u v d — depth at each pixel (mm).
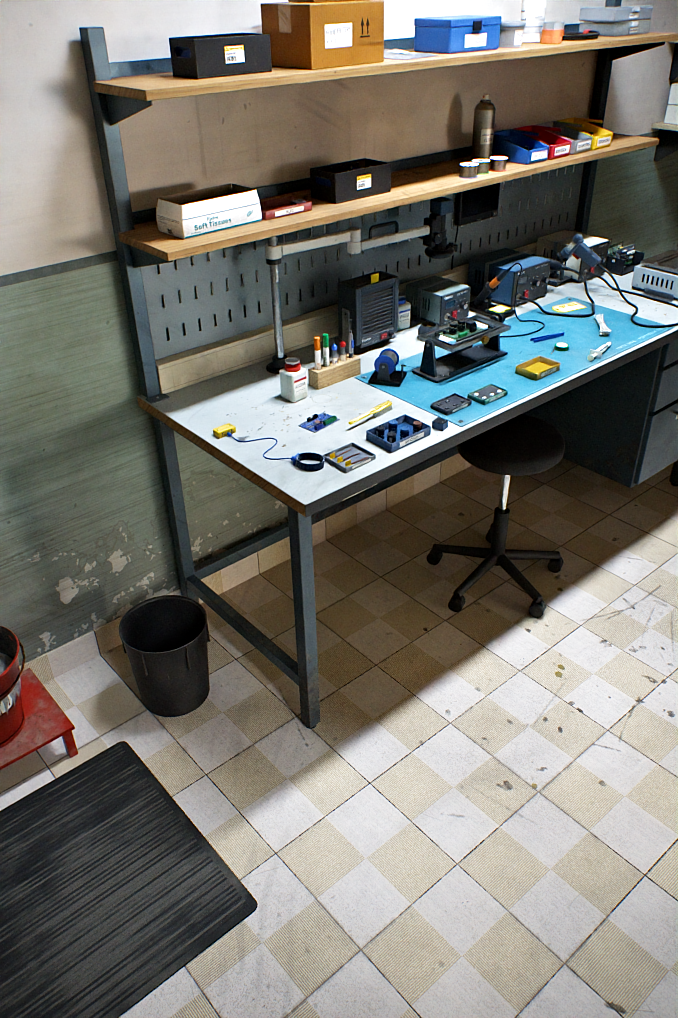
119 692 2377
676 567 2821
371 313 2361
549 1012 1627
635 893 1832
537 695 2336
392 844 1946
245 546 2666
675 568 2816
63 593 2331
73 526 2258
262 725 2262
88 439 2174
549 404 3047
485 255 2794
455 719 2267
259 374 2302
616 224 3395
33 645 2338
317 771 2128
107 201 1938
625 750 2167
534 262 2717
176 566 2574
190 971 1707
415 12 2291
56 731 2113
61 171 1840
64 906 1826
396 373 2255
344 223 2412
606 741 2193
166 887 1859
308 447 1942
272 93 2104
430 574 2814
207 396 2188
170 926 1782
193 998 1661
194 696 2282
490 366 2312
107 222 1960
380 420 2052
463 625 2592
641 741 2191
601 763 2133
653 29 3018
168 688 2217
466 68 2501
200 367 2244
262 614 2654
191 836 1969
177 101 1948
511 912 1800
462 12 2400
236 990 1673
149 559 2489
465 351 2386
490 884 1856
